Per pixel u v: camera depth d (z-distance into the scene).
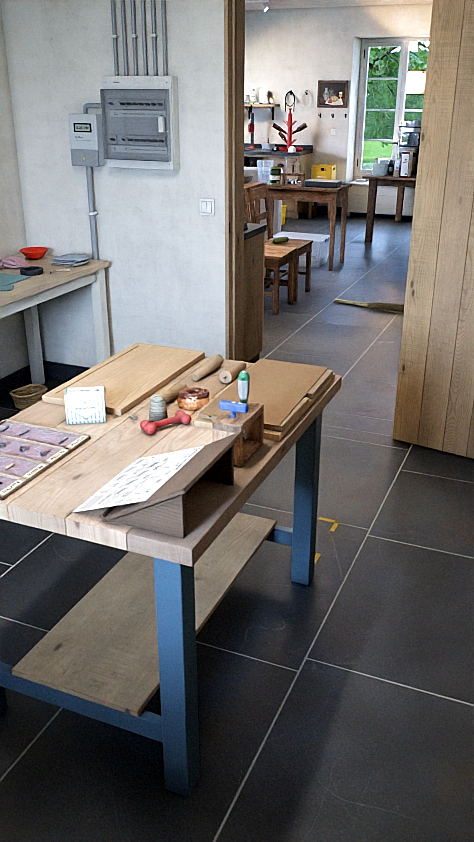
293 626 2.609
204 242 4.043
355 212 11.166
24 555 2.999
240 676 2.387
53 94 4.065
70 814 1.933
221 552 2.633
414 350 3.745
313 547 2.798
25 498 1.800
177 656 1.798
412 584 2.831
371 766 2.072
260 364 2.556
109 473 1.917
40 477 1.897
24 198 4.381
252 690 2.332
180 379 2.534
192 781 1.987
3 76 4.092
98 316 4.323
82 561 2.962
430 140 3.364
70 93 4.024
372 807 1.954
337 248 8.717
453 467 3.703
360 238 9.297
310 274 6.817
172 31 3.692
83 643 2.201
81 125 3.998
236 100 3.764
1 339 4.420
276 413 2.173
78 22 3.861
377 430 4.100
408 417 3.889
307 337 5.618
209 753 2.111
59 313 4.590
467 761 2.088
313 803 1.965
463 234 3.425
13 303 3.616
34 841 1.864
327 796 1.984
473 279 3.469
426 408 3.816
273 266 6.022
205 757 2.098
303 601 2.736
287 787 2.009
